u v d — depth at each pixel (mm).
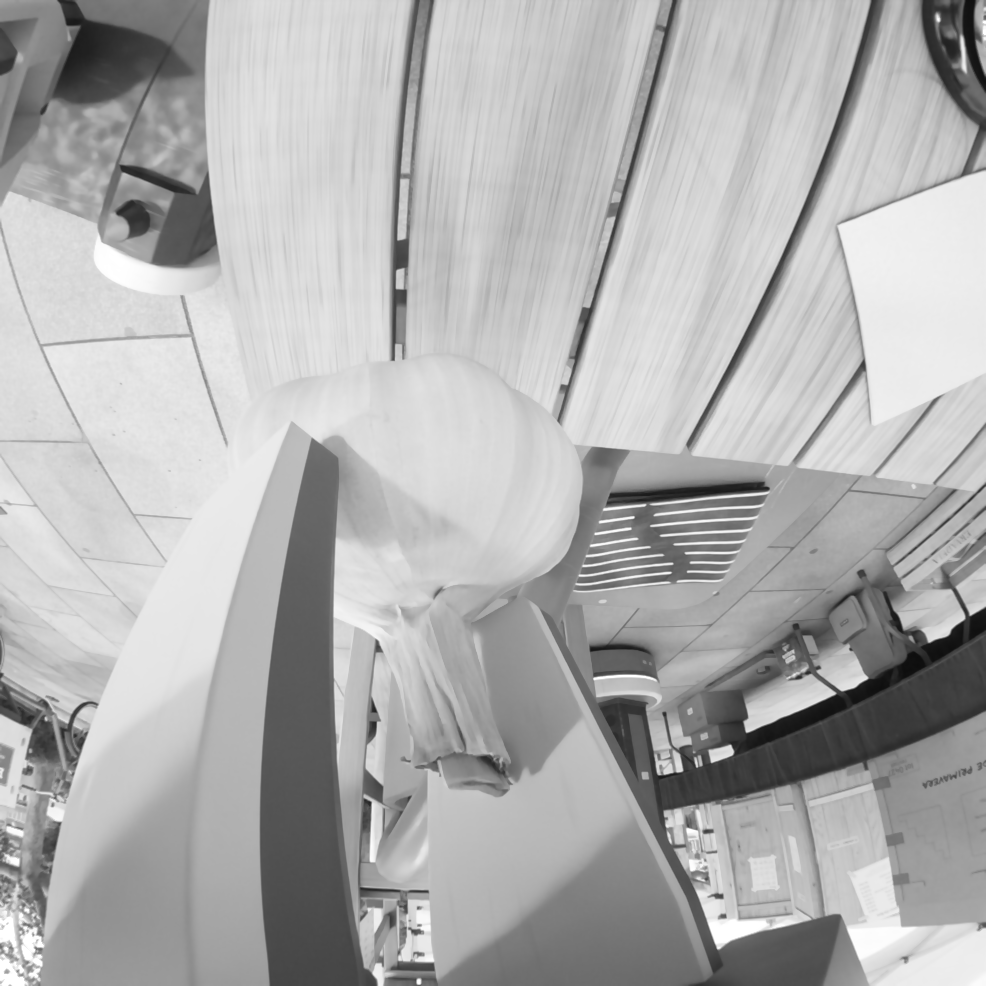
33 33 79
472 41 86
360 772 507
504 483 60
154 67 272
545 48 88
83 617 1699
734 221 130
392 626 70
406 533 58
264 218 124
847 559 1486
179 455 970
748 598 1661
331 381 64
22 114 178
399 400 58
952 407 192
